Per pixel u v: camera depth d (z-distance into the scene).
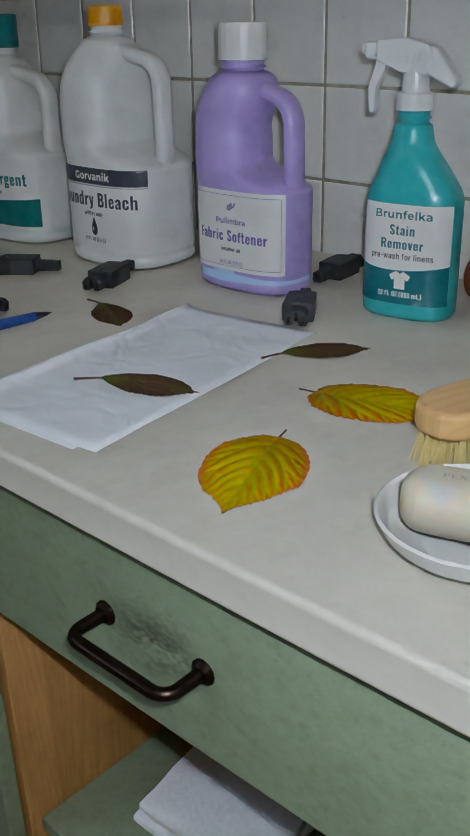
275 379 0.738
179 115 1.227
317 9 1.028
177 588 0.564
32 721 0.877
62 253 1.142
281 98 0.883
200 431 0.648
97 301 0.942
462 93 0.944
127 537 0.548
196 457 0.610
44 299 0.957
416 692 0.423
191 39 1.171
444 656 0.418
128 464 0.602
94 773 0.972
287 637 0.475
